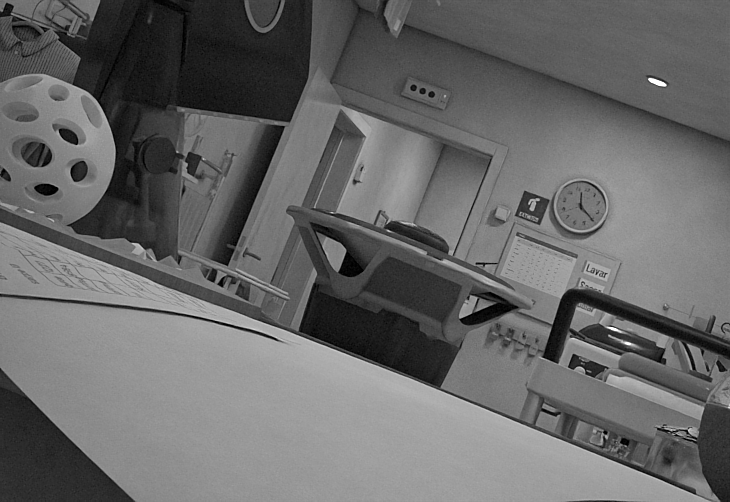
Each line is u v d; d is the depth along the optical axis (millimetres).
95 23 1029
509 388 8927
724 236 8961
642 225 9018
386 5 7146
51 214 822
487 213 9119
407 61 9328
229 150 8068
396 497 309
